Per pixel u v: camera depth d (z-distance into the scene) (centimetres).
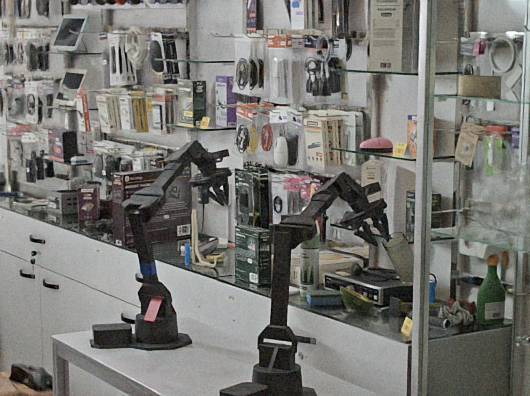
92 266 500.8
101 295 496.7
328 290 384.3
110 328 382.8
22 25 639.4
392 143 392.8
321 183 439.9
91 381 513.4
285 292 326.4
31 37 595.8
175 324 385.6
